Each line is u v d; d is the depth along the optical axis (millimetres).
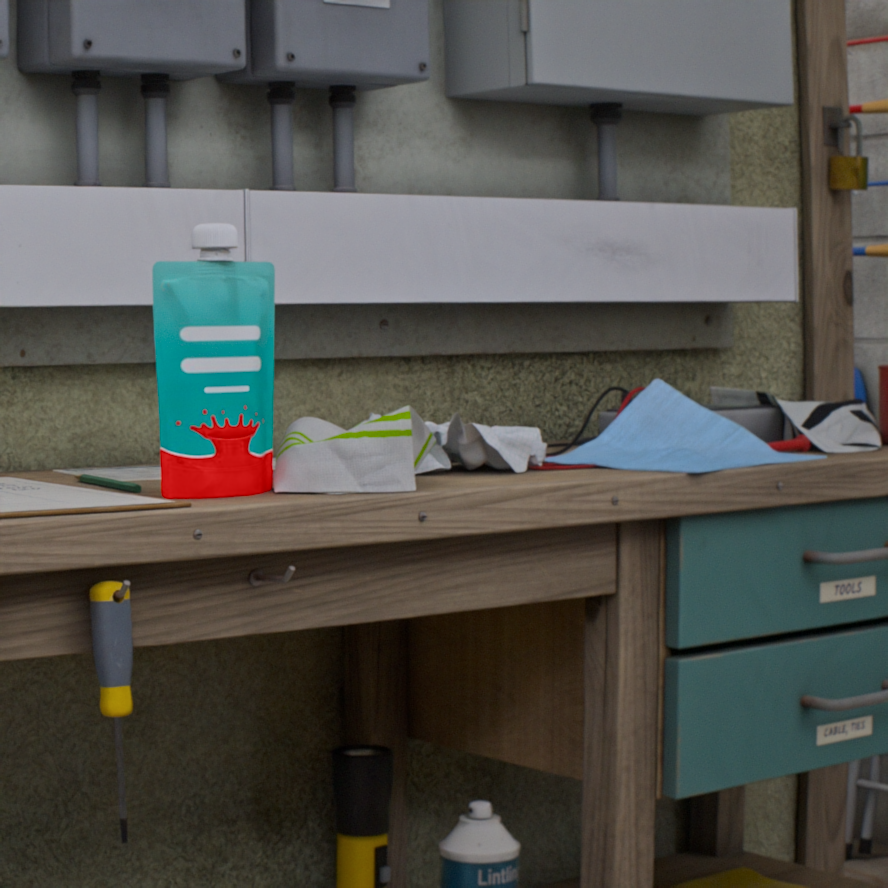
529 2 1852
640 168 2093
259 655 1900
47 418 1790
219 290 1463
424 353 1959
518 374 2042
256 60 1778
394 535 1453
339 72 1783
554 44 1864
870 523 1726
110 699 1345
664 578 1629
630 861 1621
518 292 1885
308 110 1887
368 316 1925
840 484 1686
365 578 1486
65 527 1324
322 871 1943
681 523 1610
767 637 2037
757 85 1998
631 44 1912
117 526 1343
